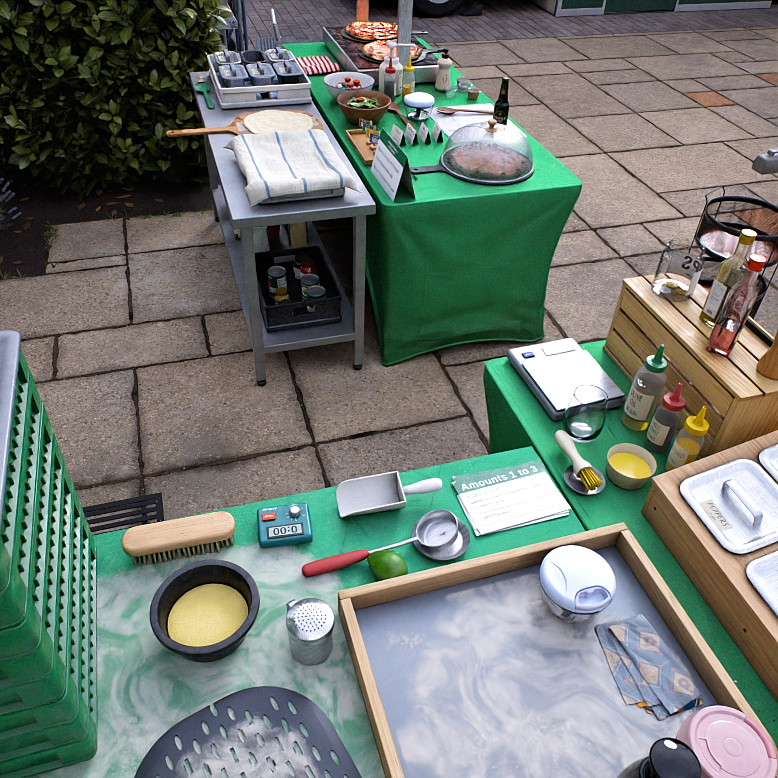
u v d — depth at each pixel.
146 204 3.872
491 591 1.277
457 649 1.191
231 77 2.967
